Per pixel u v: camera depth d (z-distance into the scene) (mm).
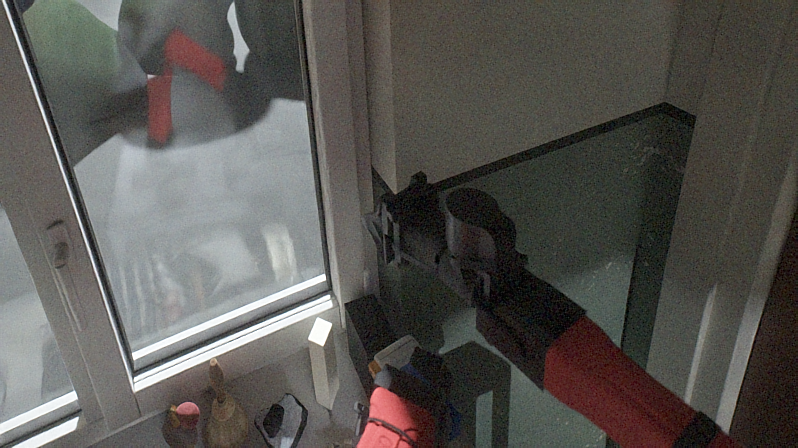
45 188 766
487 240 563
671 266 1033
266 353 1014
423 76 810
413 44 784
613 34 886
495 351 1107
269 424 932
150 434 992
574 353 510
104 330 886
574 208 1017
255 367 1051
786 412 961
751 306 937
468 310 1038
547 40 853
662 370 1117
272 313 1034
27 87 707
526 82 872
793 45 780
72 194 806
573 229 1038
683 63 930
